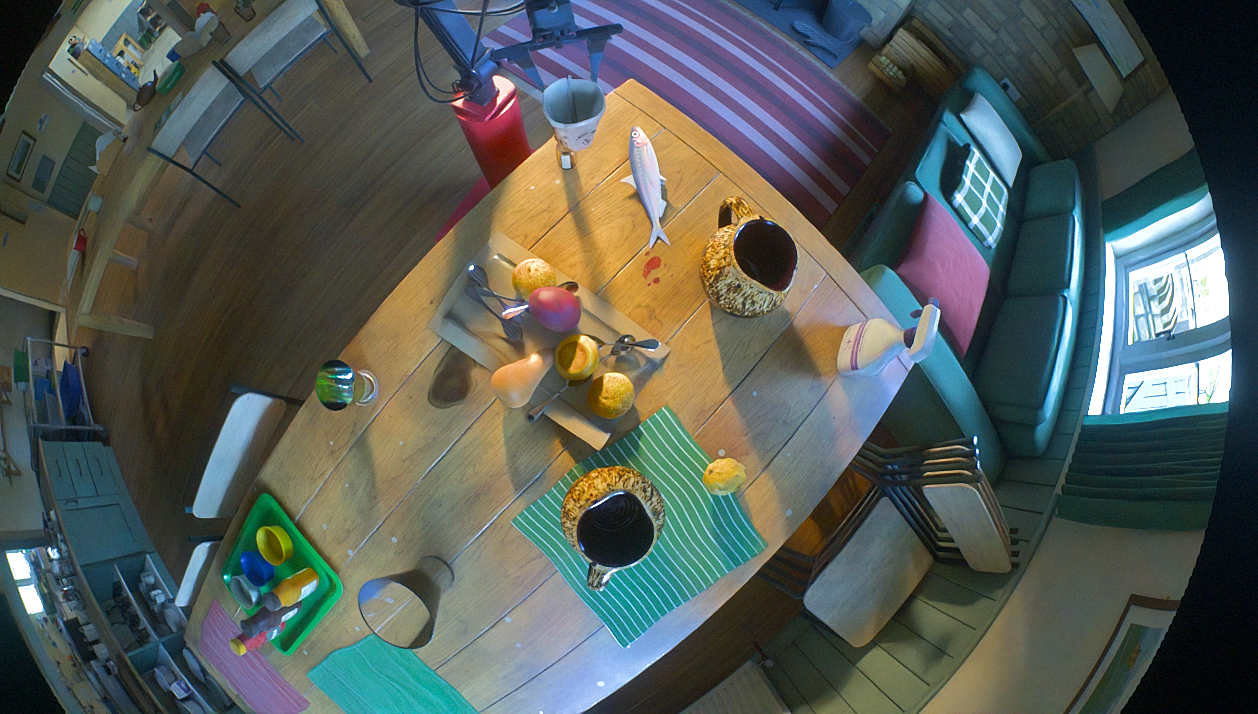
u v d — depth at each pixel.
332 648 0.733
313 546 0.759
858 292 0.807
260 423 0.860
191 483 1.503
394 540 0.764
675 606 0.750
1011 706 0.280
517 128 0.960
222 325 1.578
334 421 0.785
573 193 0.825
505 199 0.824
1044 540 0.585
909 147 1.655
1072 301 0.765
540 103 1.658
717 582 0.755
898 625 0.940
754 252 0.784
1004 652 0.457
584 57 1.678
